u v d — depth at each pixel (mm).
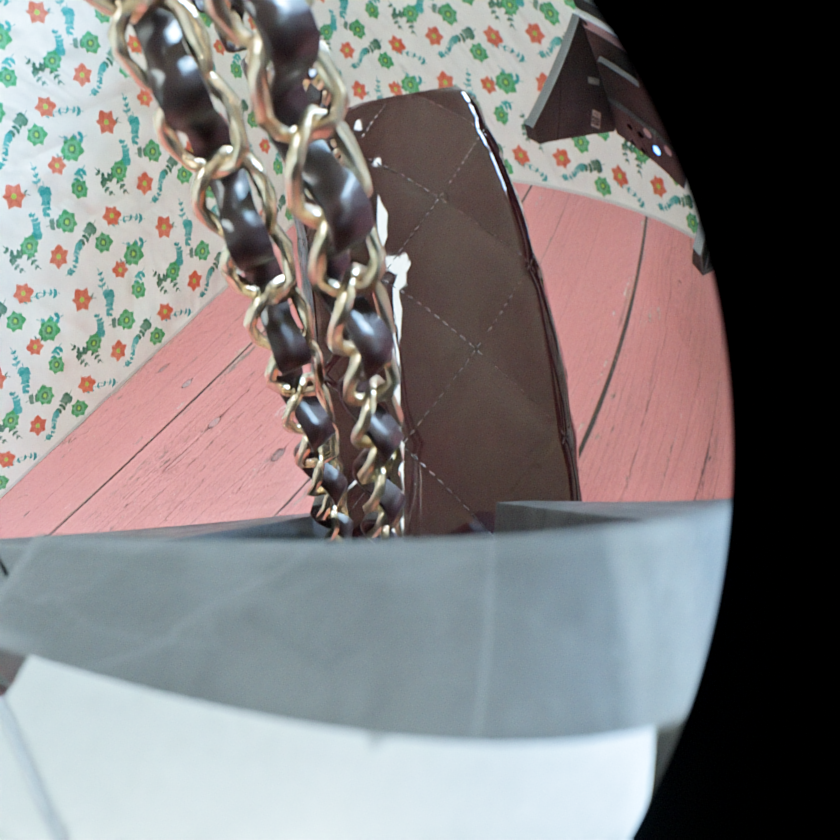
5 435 629
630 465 180
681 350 156
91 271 581
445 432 88
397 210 102
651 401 177
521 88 295
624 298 224
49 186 523
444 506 86
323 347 117
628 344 210
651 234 204
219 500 425
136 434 567
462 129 90
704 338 129
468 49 325
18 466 653
